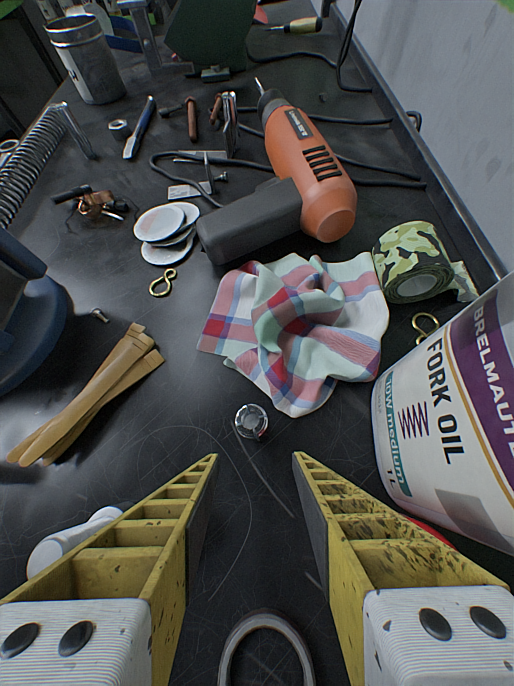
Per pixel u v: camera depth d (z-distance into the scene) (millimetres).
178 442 197
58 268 292
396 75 413
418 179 320
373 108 416
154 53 416
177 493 88
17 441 205
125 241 306
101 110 477
